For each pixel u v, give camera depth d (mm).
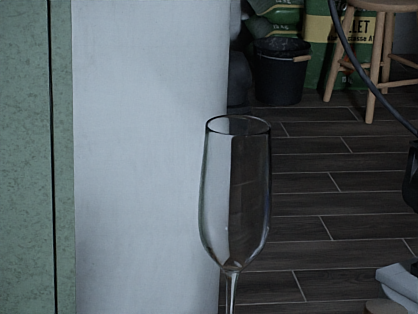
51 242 927
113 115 1427
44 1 848
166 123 1442
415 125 3883
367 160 3507
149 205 1481
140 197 1475
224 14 1400
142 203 1479
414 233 2956
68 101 883
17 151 891
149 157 1455
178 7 1383
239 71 3376
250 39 4758
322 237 2907
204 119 1448
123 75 1409
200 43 1407
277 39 4165
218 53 1417
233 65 3373
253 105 4042
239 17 4711
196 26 1397
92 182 1460
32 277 937
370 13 4172
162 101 1430
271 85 4020
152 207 1483
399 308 767
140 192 1472
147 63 1407
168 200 1482
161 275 1526
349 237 2914
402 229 2979
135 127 1437
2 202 906
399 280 1051
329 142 3665
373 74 3846
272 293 2581
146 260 1513
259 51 3986
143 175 1464
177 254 1516
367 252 2826
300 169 3403
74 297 952
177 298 1545
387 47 4146
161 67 1412
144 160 1456
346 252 2821
